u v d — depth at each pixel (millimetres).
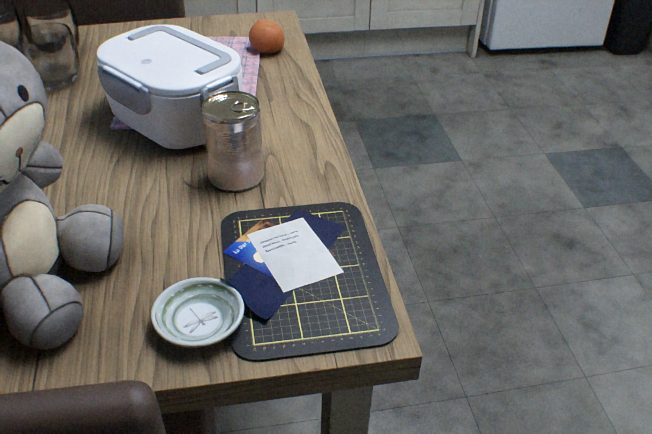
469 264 1868
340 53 2809
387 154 2276
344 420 778
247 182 881
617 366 1597
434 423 1474
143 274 766
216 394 664
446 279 1821
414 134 2375
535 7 2729
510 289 1796
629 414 1491
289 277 760
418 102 2550
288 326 707
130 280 759
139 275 765
